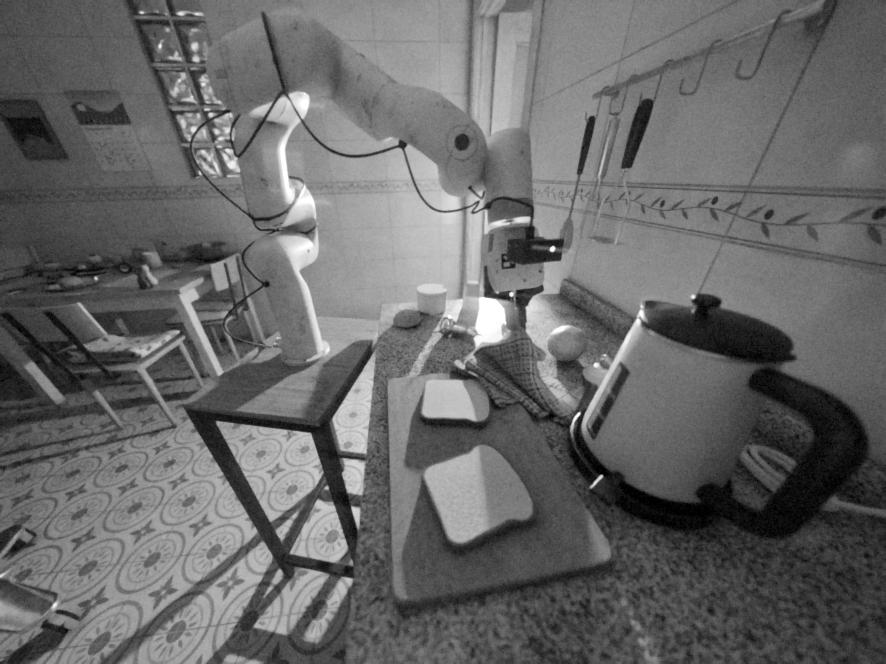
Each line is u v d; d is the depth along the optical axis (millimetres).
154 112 1800
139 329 2470
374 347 862
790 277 402
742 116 443
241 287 2257
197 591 1005
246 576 1040
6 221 1993
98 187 1955
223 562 1079
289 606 964
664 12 554
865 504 338
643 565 296
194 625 928
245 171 537
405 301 2608
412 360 634
